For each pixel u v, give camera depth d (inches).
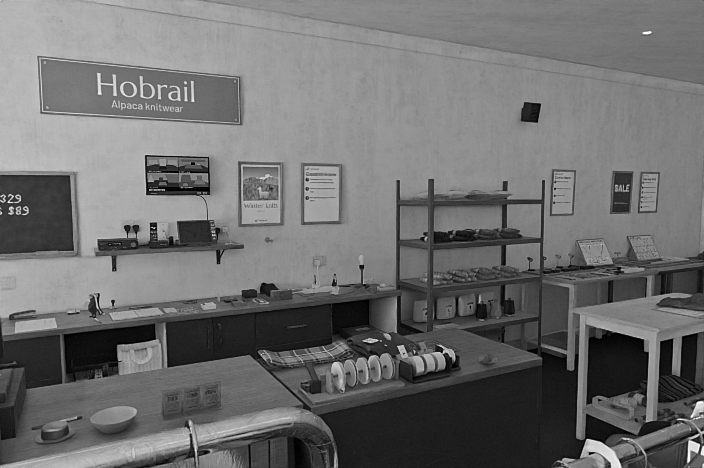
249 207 159.44
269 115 160.84
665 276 258.13
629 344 228.61
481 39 184.12
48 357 120.66
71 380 133.72
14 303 132.74
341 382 79.51
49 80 131.77
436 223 194.16
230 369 90.21
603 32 176.51
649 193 252.90
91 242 140.06
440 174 193.40
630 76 238.42
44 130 133.11
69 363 138.99
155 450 15.91
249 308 141.88
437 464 88.10
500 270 193.50
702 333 158.75
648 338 122.83
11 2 127.91
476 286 178.54
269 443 74.81
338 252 175.61
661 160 256.55
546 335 219.86
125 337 145.12
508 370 94.41
